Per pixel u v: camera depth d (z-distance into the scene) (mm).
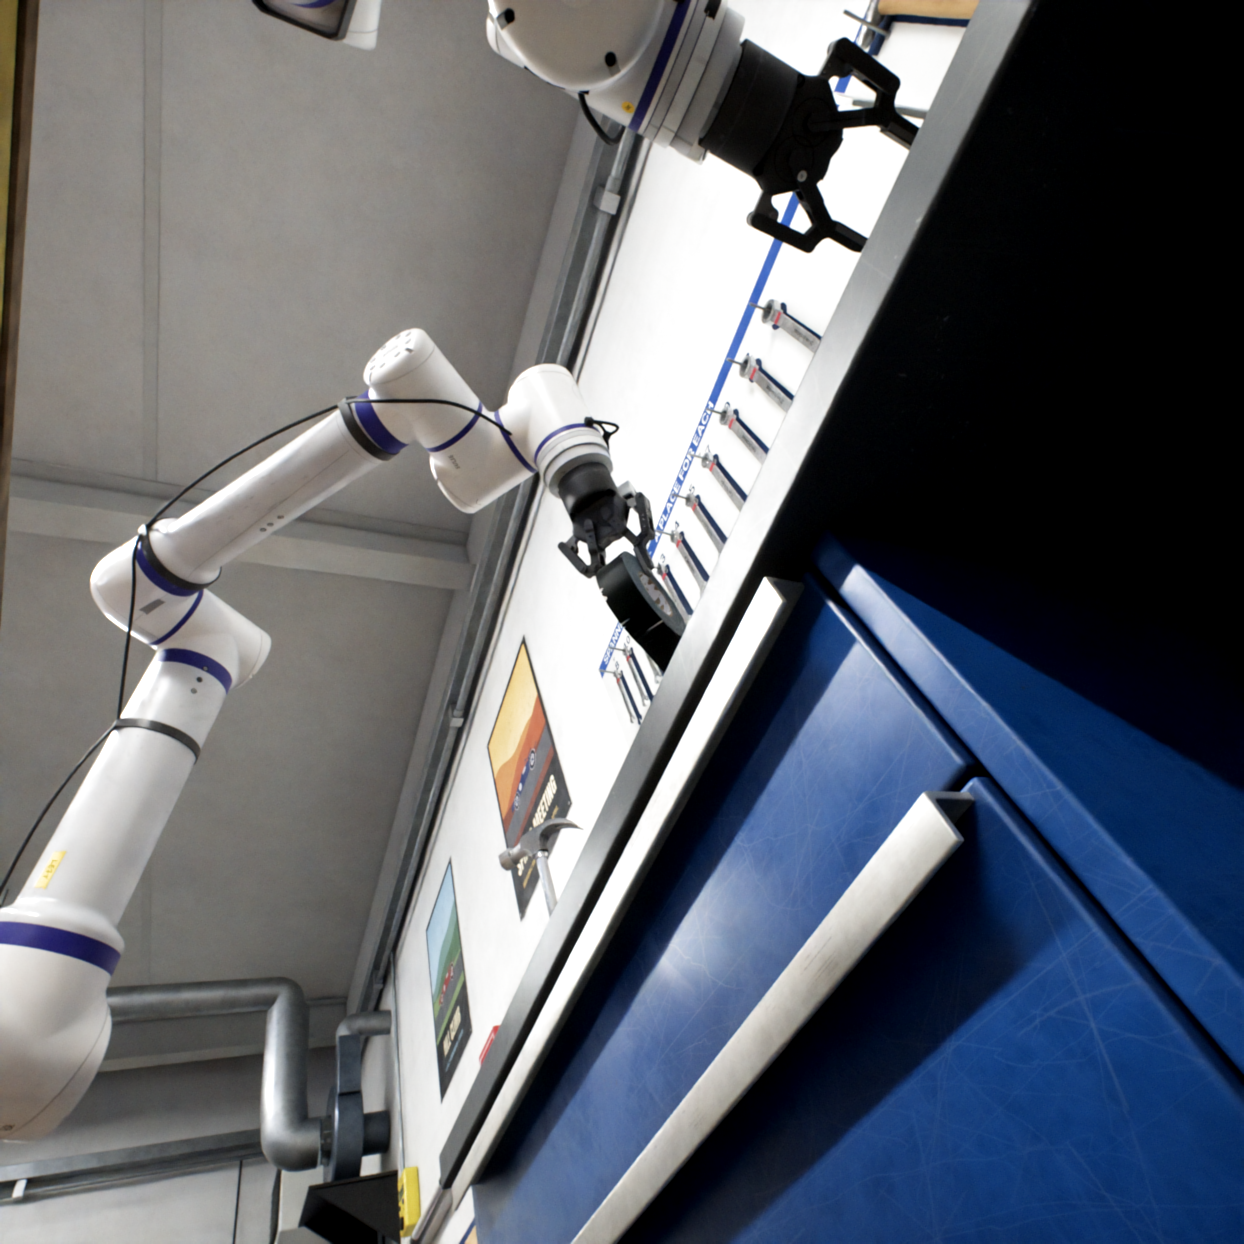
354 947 4945
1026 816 284
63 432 2655
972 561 448
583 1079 600
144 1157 4429
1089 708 334
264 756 3778
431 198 2531
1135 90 310
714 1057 443
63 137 2191
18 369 2505
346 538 3081
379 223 2534
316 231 2499
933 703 327
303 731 3750
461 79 2361
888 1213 318
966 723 311
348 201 2473
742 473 1304
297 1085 3518
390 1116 3556
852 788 363
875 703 355
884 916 303
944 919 308
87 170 2249
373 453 1025
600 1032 581
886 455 389
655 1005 511
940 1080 302
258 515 1069
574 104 2481
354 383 2821
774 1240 380
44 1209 4187
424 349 958
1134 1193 234
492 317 2813
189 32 2130
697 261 1610
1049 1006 265
